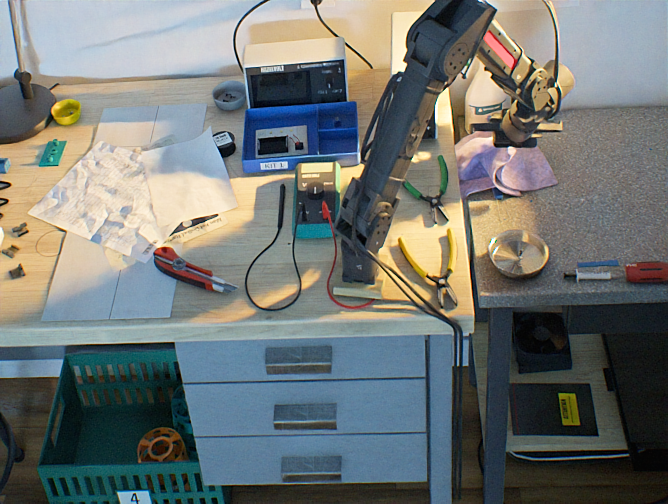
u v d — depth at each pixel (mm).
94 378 2536
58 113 2117
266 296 1689
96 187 1929
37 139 2063
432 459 1902
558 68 1758
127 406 2589
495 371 2007
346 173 1900
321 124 2011
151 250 1790
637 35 2086
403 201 1829
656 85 2151
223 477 1937
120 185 1925
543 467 2401
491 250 1858
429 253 1728
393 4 2073
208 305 1686
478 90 2078
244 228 1815
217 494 2293
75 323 1683
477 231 1930
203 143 1988
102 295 1722
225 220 1833
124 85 2177
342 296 1673
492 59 1640
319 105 2019
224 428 1856
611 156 2053
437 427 1851
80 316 1690
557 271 1836
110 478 2467
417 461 1883
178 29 2129
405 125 1574
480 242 1908
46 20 2132
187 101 2113
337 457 1882
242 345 1732
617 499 2323
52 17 2127
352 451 1876
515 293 1807
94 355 2488
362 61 2152
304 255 1751
